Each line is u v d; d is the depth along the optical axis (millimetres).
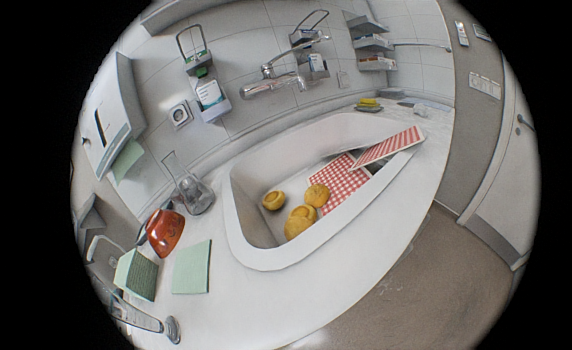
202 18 122
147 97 171
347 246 134
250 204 345
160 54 116
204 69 235
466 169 499
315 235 149
